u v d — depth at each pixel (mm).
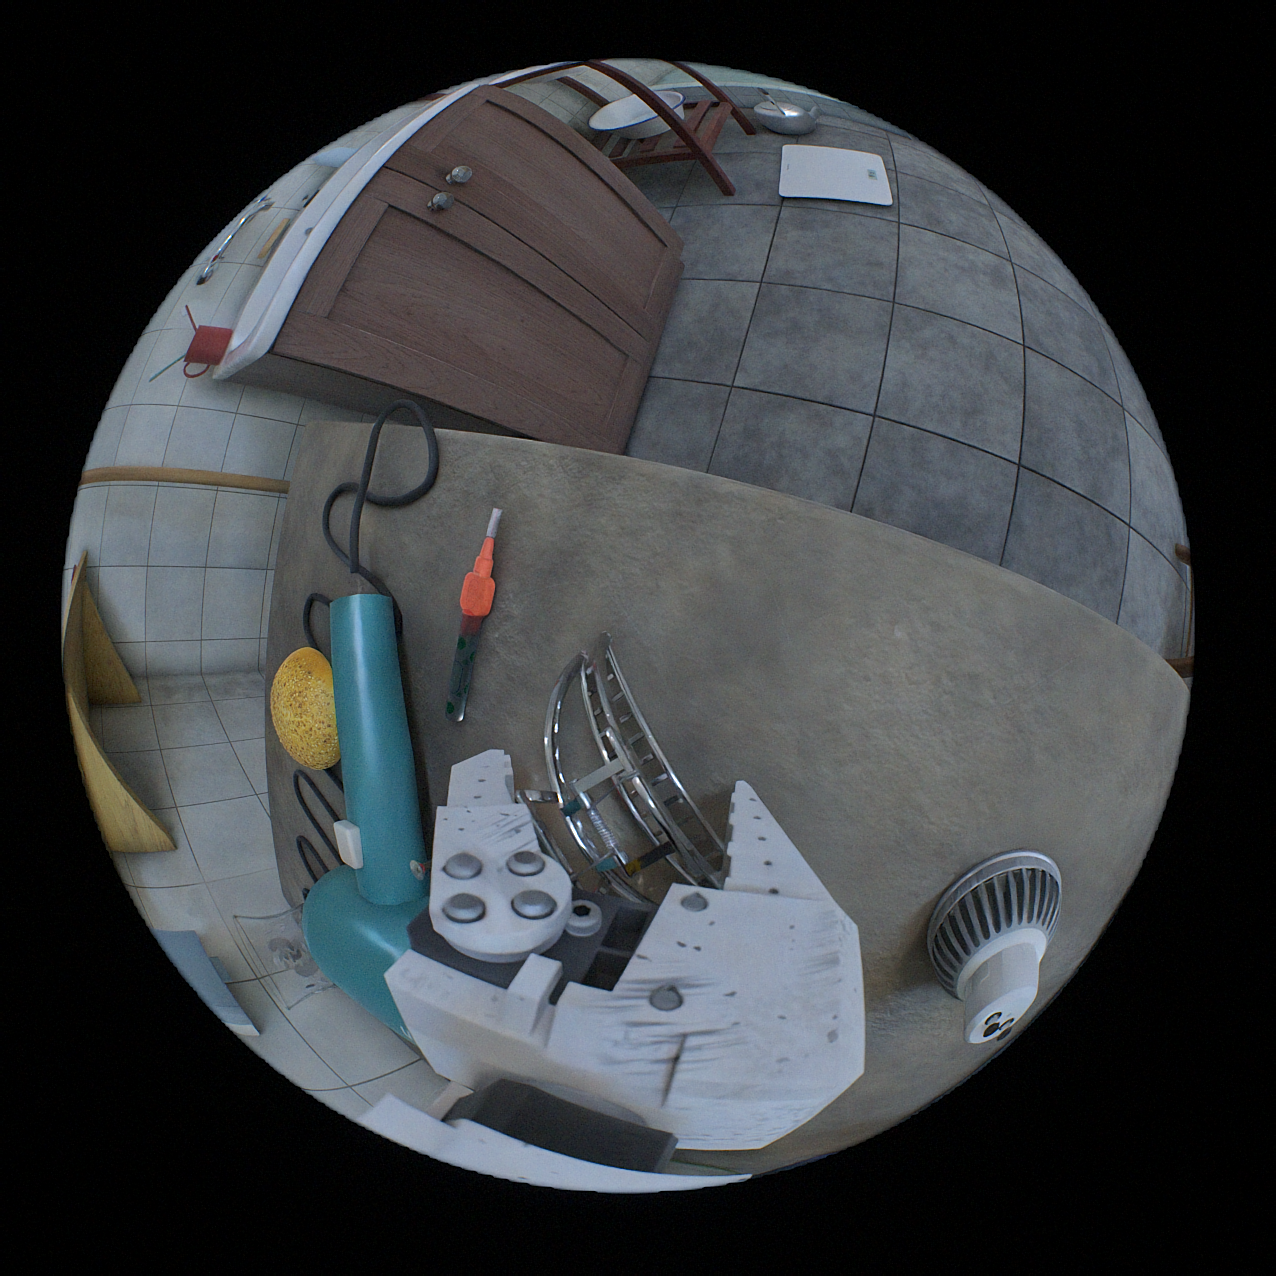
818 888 79
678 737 155
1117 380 456
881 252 749
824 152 729
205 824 420
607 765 119
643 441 1063
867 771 125
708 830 132
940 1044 97
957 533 744
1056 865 89
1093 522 583
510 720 191
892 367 780
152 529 554
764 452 927
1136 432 456
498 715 194
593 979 61
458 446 206
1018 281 571
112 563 472
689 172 964
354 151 402
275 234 443
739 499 143
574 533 174
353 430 261
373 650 196
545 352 733
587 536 171
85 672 371
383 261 436
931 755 116
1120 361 411
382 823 180
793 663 136
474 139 397
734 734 145
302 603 295
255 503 752
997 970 66
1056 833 92
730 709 146
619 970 62
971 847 107
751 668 143
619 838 166
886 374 788
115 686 463
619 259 765
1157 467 420
